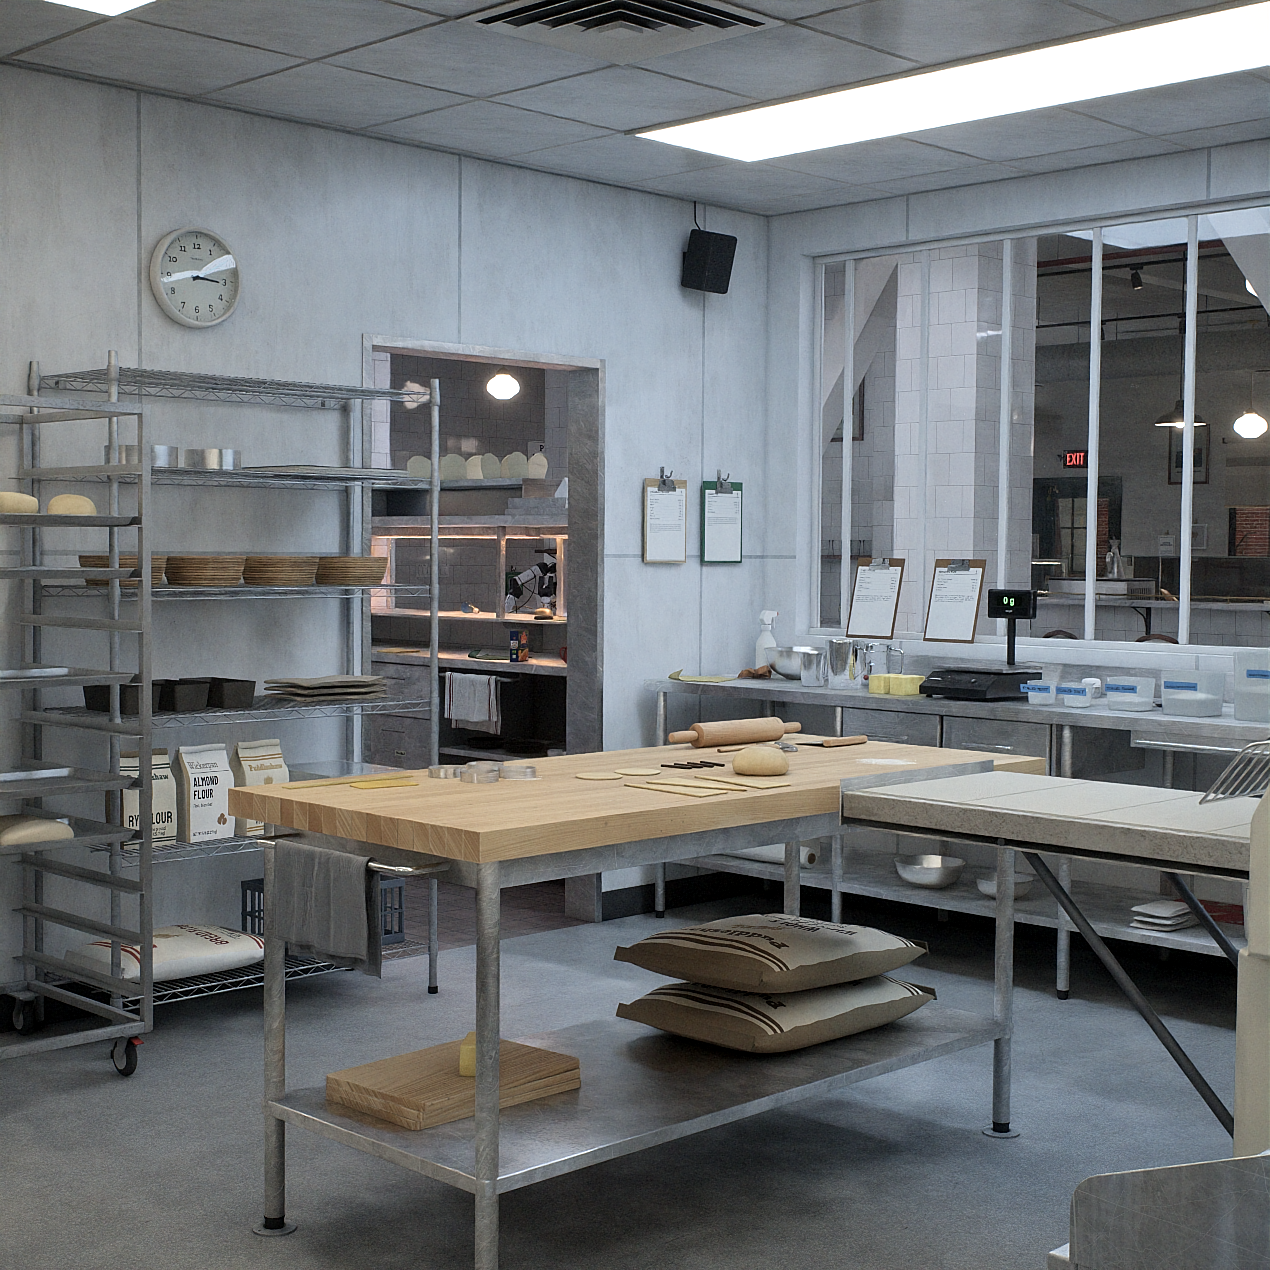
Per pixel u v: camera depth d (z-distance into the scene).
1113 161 6.407
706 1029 4.115
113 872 5.048
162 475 5.107
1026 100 5.518
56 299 5.360
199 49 5.065
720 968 4.070
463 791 3.747
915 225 6.998
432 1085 3.712
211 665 5.772
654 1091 3.872
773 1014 4.125
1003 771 4.169
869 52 5.036
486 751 8.010
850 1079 4.036
